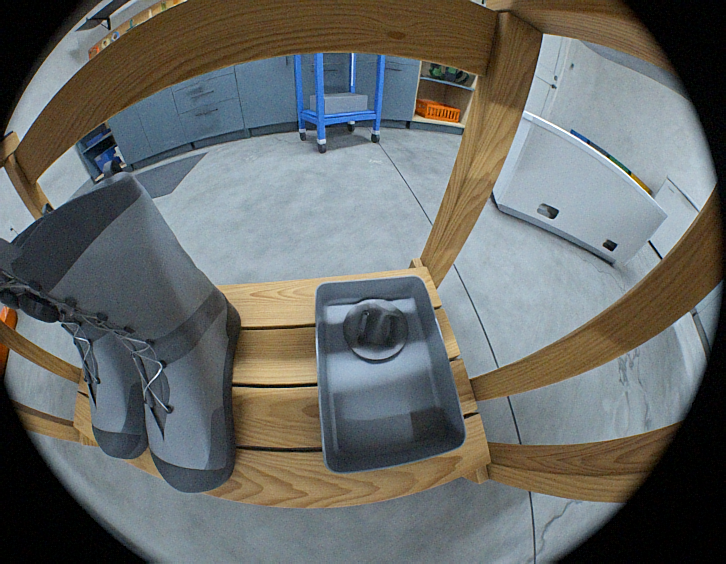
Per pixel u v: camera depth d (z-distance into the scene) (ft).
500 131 0.652
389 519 0.618
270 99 4.004
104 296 0.264
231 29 0.333
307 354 0.933
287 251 2.099
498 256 2.128
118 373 0.485
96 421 0.287
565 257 2.153
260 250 2.099
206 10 0.252
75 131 0.292
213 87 3.376
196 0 0.210
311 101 3.548
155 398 0.444
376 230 2.336
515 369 0.563
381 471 0.571
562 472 0.201
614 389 0.825
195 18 0.259
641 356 0.888
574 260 2.118
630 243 1.562
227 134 4.583
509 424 0.986
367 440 0.663
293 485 0.509
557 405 0.975
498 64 0.443
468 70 0.510
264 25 0.353
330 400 0.778
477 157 0.750
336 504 0.460
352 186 2.945
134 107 2.843
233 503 0.600
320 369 0.769
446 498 0.685
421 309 1.037
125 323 0.335
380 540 0.495
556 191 1.980
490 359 1.372
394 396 0.796
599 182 1.501
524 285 1.852
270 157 3.702
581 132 5.982
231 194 2.832
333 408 0.757
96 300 0.244
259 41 0.390
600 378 0.983
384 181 3.076
